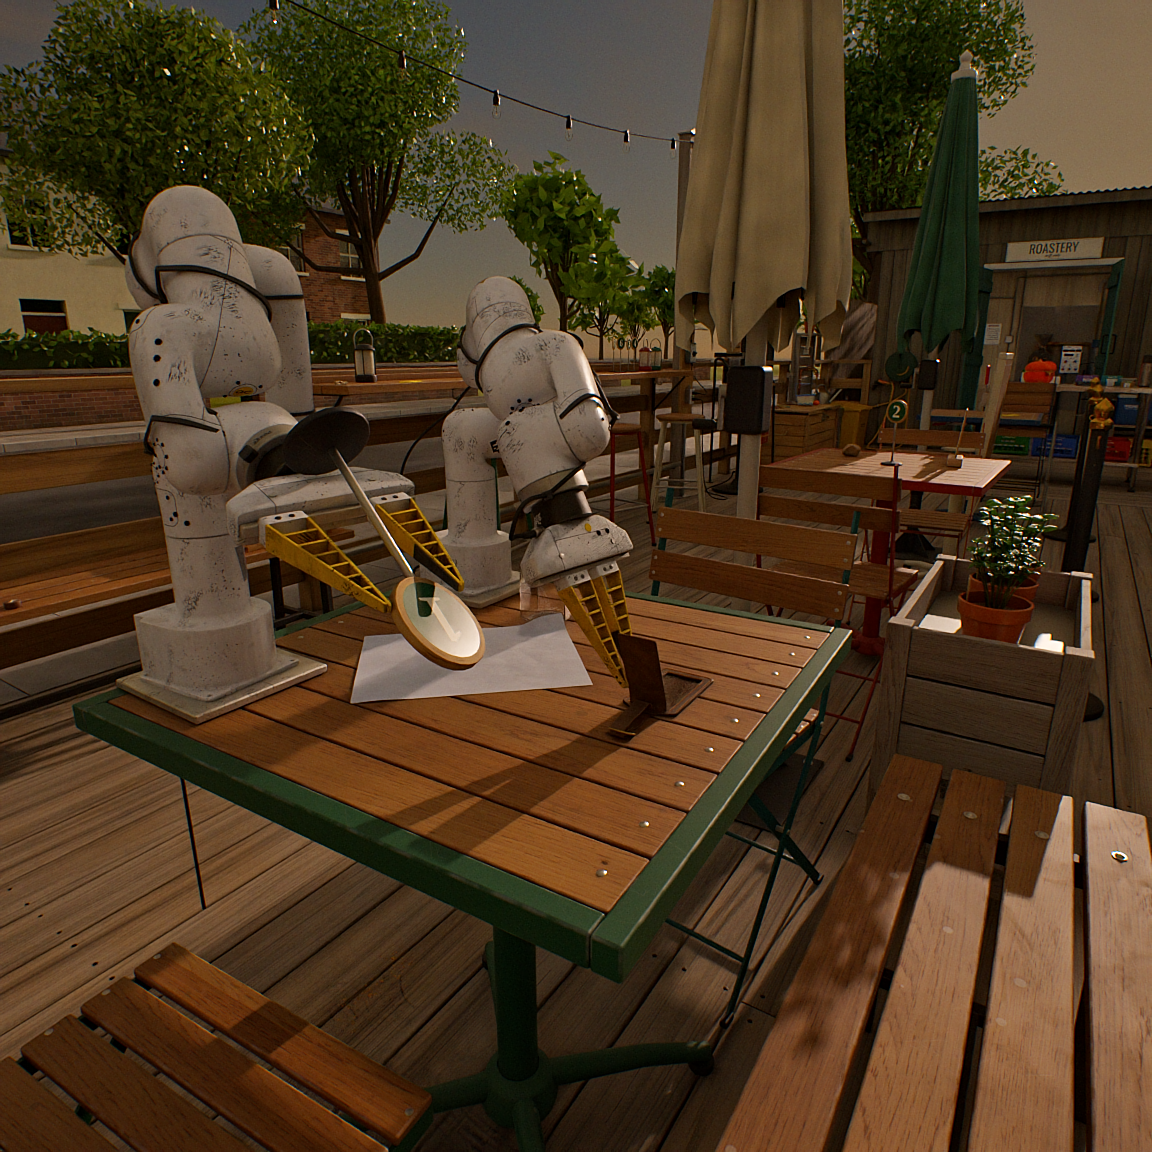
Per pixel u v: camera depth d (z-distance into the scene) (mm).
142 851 1761
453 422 1171
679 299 1693
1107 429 2246
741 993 1371
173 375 628
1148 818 1876
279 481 609
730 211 1577
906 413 2601
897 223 8876
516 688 887
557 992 1373
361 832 619
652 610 1158
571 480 810
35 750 2212
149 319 640
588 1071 1152
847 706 2513
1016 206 7994
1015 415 4866
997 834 1079
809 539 1415
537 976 1408
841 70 1532
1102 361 7652
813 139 1542
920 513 3225
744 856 1766
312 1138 650
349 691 880
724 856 1748
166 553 2633
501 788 683
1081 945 1471
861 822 1872
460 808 653
